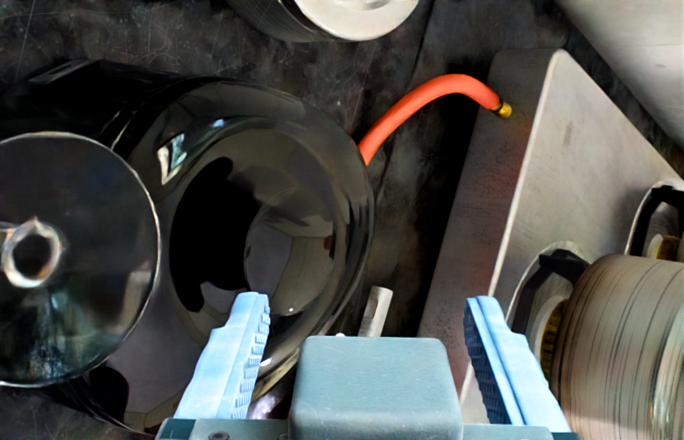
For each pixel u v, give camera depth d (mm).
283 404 625
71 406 373
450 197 756
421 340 168
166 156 333
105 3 456
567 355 659
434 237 746
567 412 671
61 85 394
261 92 373
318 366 156
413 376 152
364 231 440
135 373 339
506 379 220
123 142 339
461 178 720
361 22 526
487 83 727
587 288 673
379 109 656
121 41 467
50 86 398
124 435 515
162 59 491
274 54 559
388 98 662
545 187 714
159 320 339
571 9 856
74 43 445
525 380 218
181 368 353
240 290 372
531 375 221
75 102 375
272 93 380
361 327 674
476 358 255
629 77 992
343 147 415
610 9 831
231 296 369
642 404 617
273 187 378
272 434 172
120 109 352
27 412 460
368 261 677
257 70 550
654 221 935
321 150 397
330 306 423
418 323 749
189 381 358
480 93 664
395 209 694
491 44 767
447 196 752
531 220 704
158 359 343
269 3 496
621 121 817
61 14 437
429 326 703
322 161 398
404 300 726
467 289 688
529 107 693
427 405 141
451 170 750
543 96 688
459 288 693
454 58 725
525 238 700
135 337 334
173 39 494
